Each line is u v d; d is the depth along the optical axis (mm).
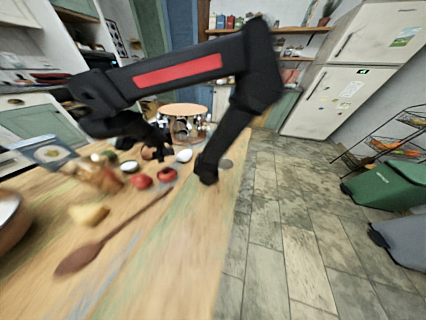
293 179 1393
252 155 1752
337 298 672
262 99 184
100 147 600
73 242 282
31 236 288
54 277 227
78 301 213
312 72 1702
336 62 1388
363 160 1402
